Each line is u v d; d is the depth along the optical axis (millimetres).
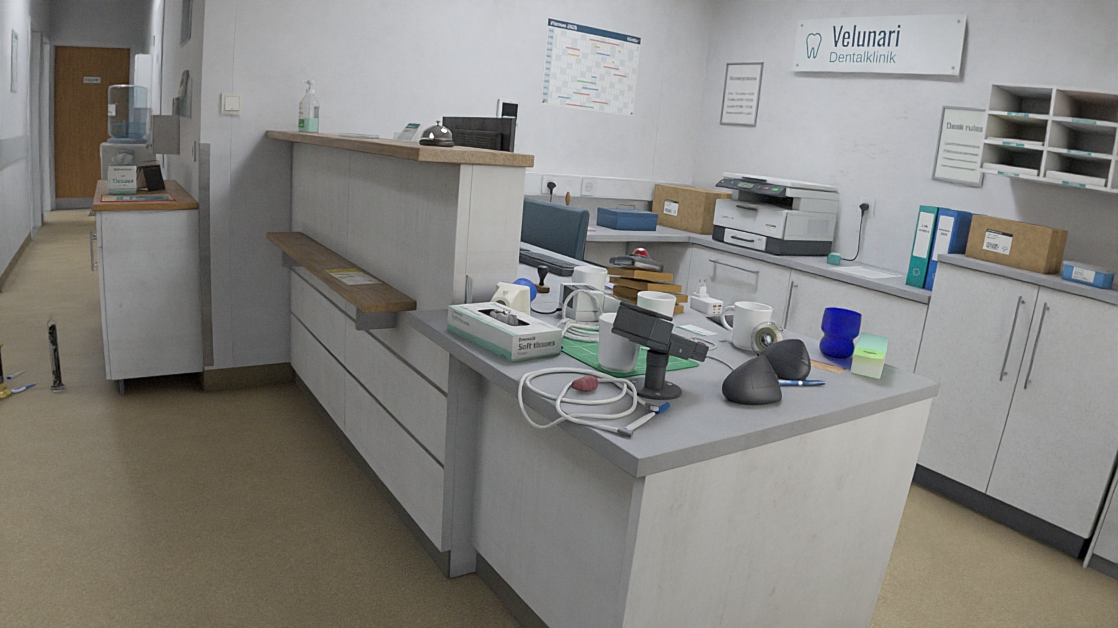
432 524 1818
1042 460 2163
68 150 7616
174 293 2730
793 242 3119
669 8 3674
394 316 1913
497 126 1910
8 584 1509
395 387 1962
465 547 1830
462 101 3174
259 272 2871
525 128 3394
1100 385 1992
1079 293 2024
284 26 2652
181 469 2210
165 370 2785
